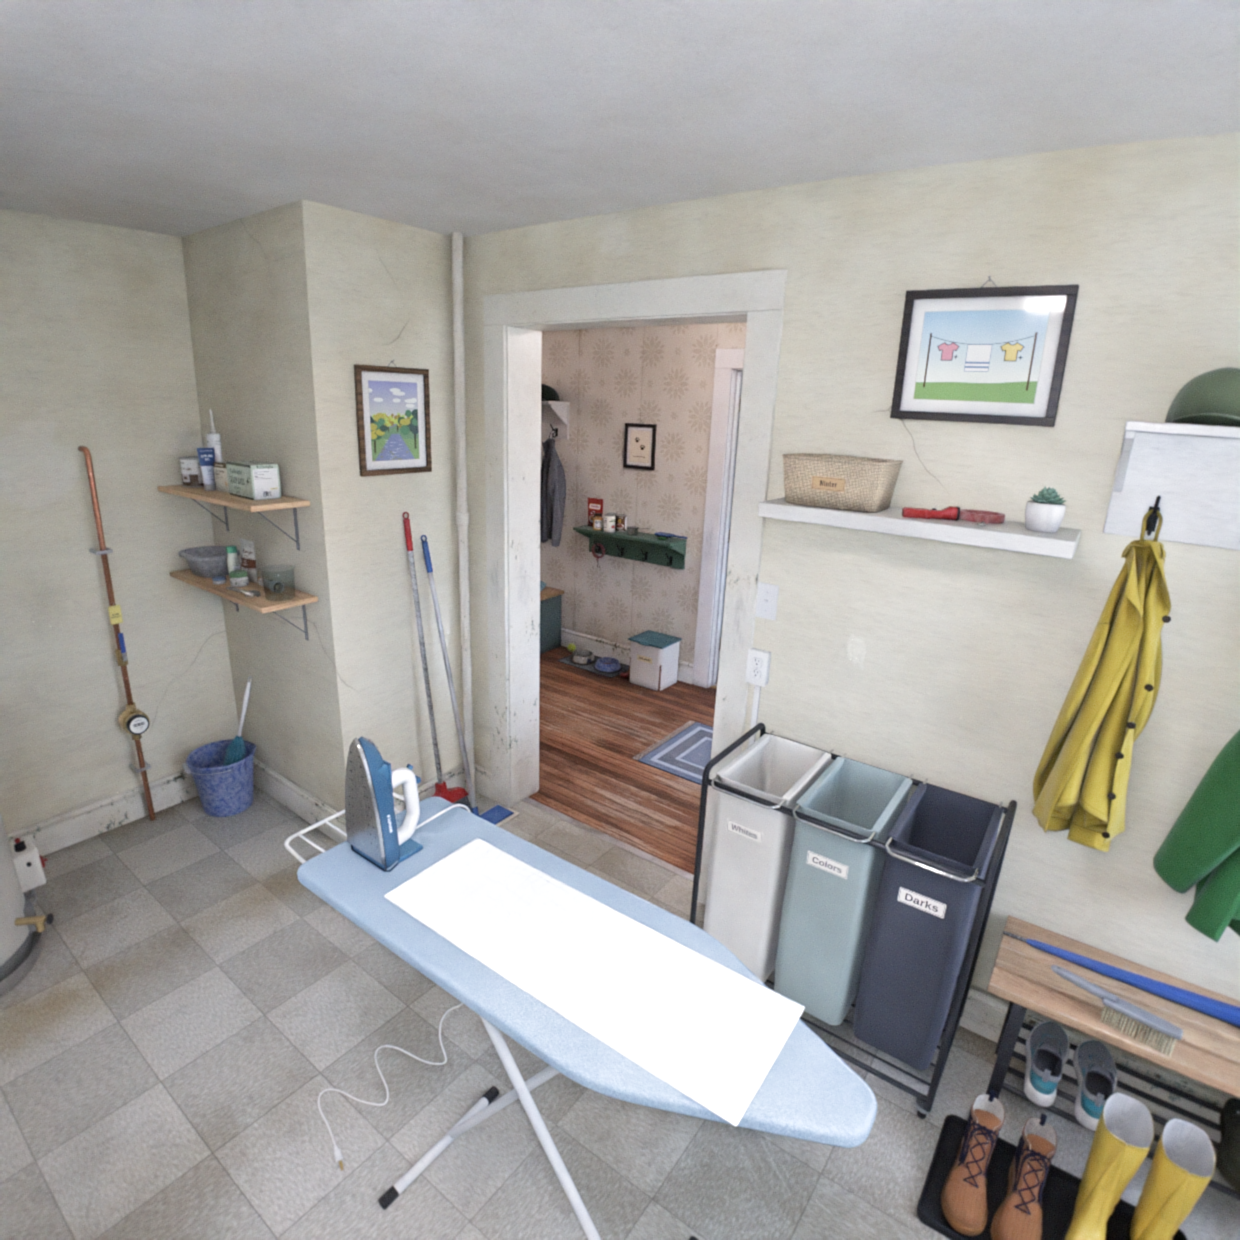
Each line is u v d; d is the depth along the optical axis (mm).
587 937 1231
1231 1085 1391
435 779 3144
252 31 1130
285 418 2463
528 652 3083
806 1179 1637
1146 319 1484
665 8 1049
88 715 2747
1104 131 1385
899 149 1579
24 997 2028
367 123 1539
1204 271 1404
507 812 3112
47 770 2660
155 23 1094
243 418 2647
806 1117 917
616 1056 1003
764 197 1932
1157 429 1349
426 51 1205
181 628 2984
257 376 2522
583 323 2430
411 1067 1901
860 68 1207
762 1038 1035
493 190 2035
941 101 1315
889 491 1803
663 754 3731
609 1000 1098
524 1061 1937
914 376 1795
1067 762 1618
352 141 1652
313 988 2149
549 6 1054
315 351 2293
